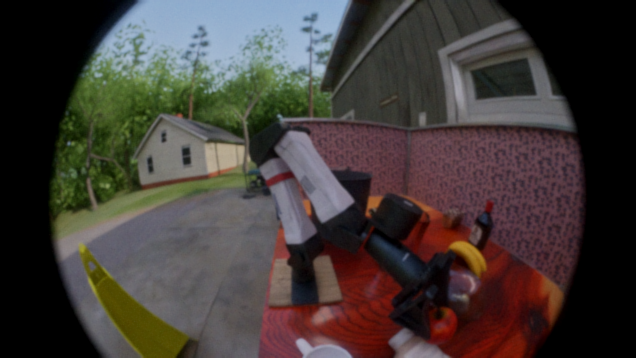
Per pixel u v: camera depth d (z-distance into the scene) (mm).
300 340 184
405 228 197
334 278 401
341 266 468
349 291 364
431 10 419
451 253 174
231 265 1467
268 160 306
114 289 189
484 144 462
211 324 742
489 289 226
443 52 609
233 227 2359
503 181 378
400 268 193
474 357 86
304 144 273
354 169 1140
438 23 467
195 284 1090
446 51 577
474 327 152
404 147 1137
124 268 845
